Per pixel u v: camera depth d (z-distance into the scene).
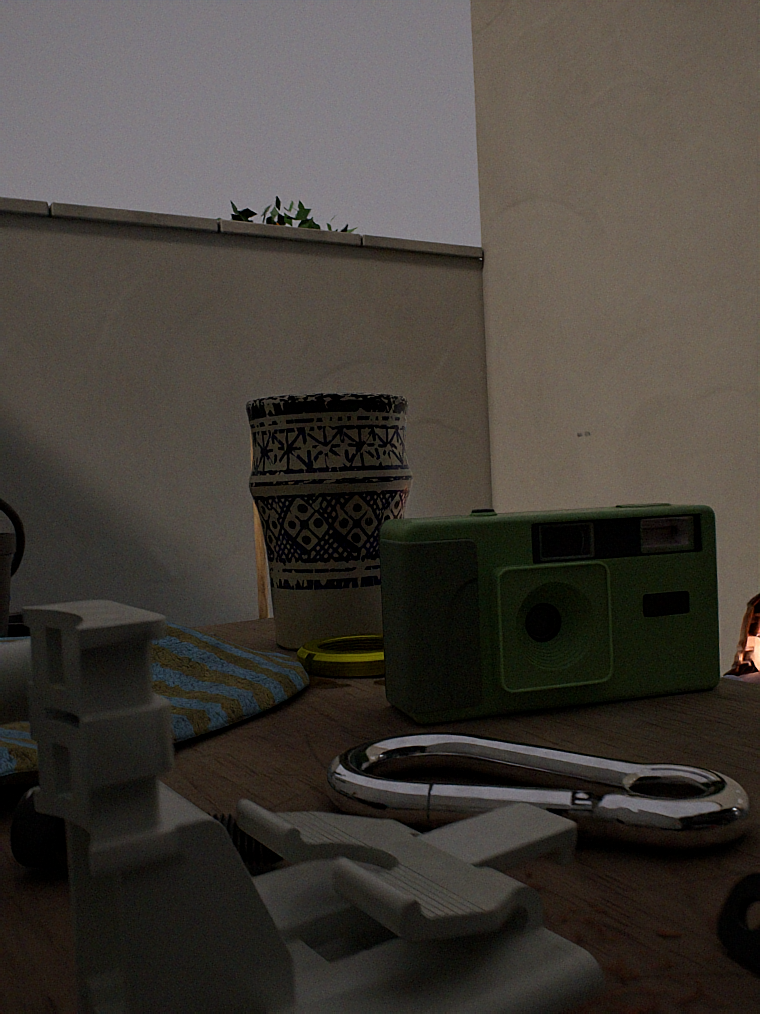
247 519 3.614
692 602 0.320
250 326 3.619
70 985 0.146
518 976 0.111
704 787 0.199
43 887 0.184
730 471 3.074
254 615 3.629
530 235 3.878
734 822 0.185
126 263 3.377
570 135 3.638
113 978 0.114
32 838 0.185
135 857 0.096
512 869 0.183
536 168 3.822
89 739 0.093
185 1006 0.100
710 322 3.111
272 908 0.132
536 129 3.808
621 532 0.312
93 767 0.093
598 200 3.528
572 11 3.588
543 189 3.793
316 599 0.431
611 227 3.478
